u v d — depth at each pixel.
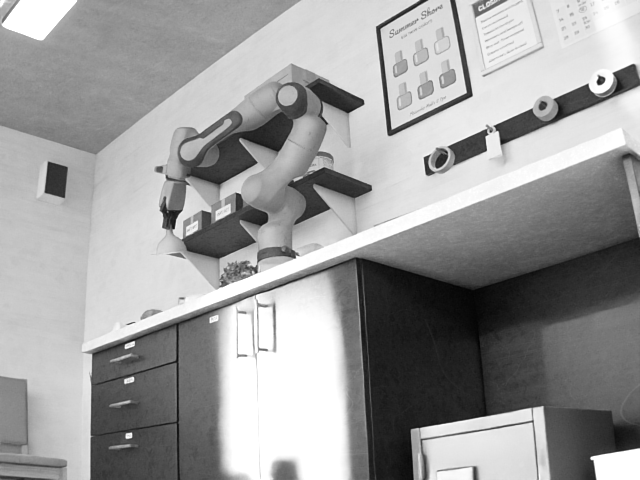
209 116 3.586
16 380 3.597
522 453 1.461
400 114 2.610
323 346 1.878
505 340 2.068
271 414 1.968
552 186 1.501
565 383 1.892
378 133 2.682
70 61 3.558
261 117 2.457
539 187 1.504
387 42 2.740
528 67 2.236
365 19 2.873
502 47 2.322
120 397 2.589
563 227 1.730
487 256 1.908
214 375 2.194
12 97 3.821
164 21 3.319
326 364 1.856
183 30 3.396
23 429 3.507
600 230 1.760
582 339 1.884
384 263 1.923
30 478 3.367
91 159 4.490
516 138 2.221
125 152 4.204
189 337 2.334
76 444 3.872
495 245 1.830
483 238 1.779
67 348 4.015
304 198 2.502
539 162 1.466
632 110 1.932
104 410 2.661
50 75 3.659
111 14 3.234
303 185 2.578
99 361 2.764
